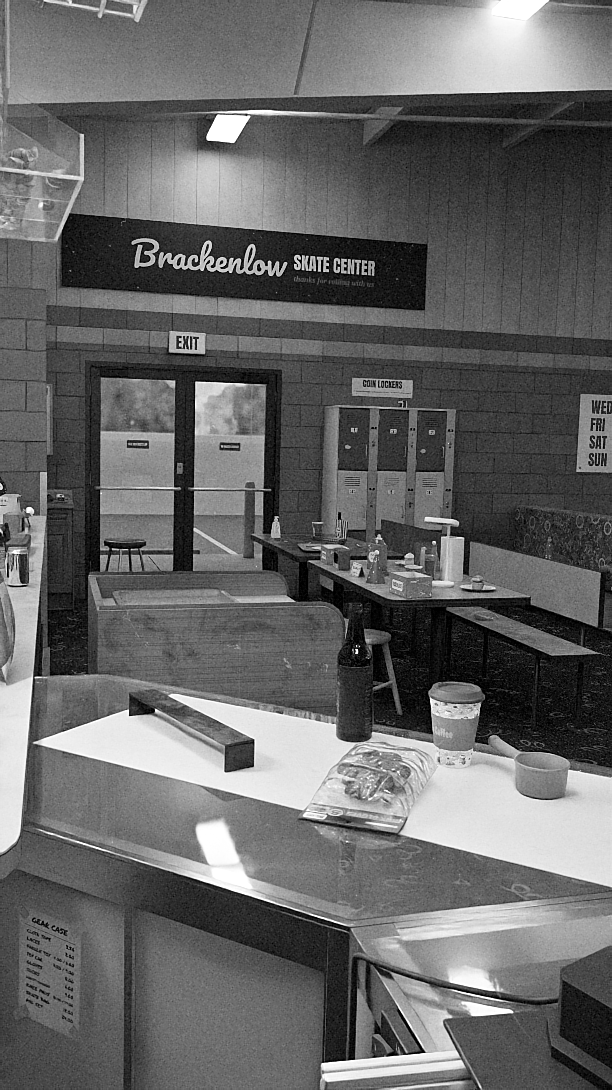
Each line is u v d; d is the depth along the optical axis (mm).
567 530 8548
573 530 8449
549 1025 719
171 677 2088
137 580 2585
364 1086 682
